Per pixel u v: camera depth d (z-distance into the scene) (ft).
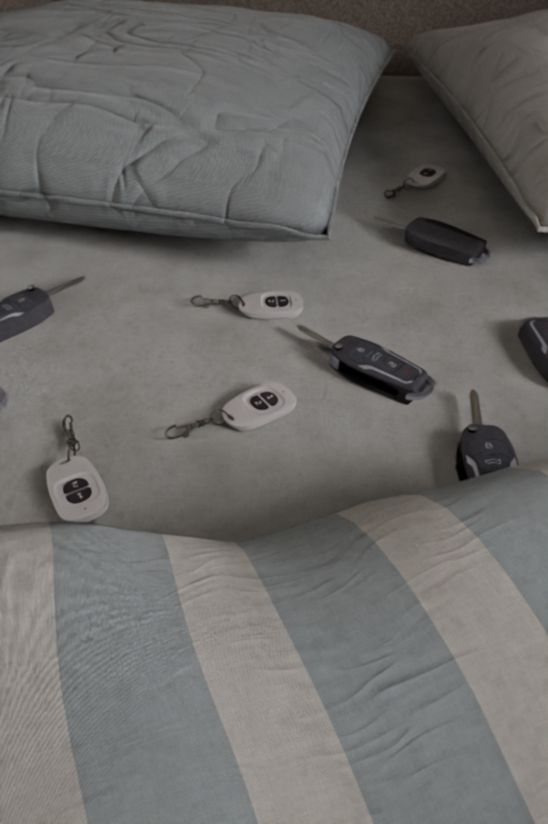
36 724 0.798
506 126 2.298
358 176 2.677
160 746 0.786
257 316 1.954
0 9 3.543
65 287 2.039
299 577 0.984
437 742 0.805
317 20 2.805
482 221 2.402
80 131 2.042
